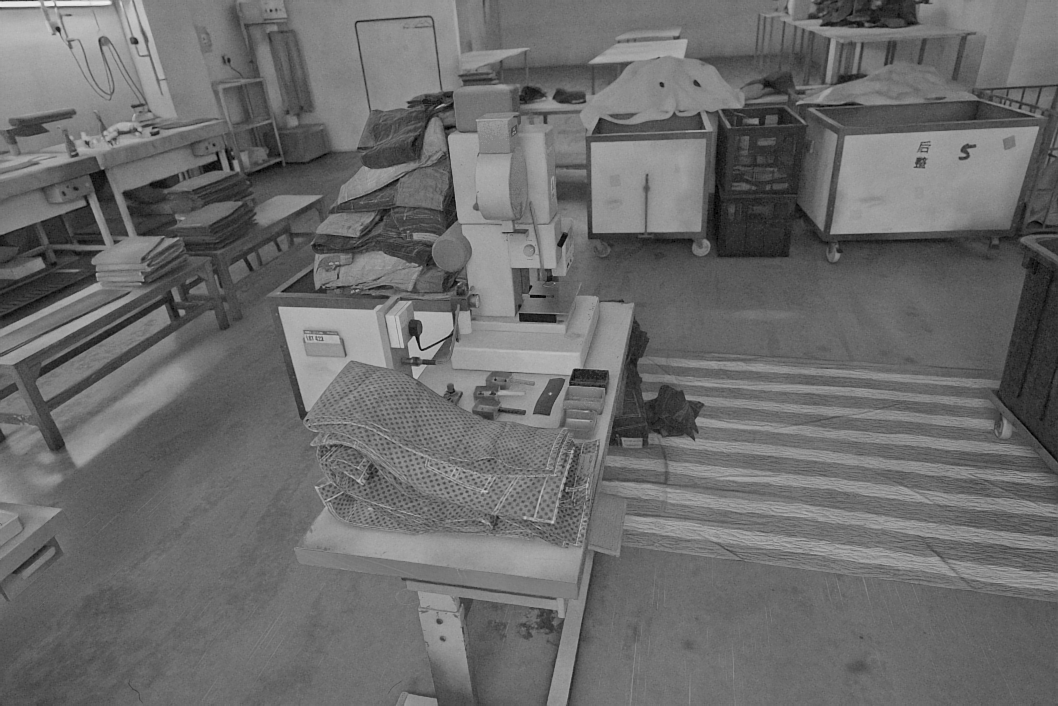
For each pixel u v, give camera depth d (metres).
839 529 2.224
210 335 3.961
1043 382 2.259
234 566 2.260
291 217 4.632
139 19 6.187
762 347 3.376
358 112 8.733
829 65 11.681
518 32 18.391
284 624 2.029
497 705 1.748
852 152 3.985
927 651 1.806
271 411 3.142
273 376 3.451
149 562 2.306
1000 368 3.050
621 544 2.229
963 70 6.687
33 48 5.540
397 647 1.928
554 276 2.037
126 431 3.071
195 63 6.914
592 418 1.538
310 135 8.507
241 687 1.848
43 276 5.146
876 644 1.835
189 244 3.945
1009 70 4.998
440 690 1.618
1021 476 2.398
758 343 3.417
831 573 2.063
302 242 4.781
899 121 4.583
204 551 2.335
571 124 9.789
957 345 3.262
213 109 7.201
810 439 2.671
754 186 4.284
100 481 2.742
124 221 5.296
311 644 1.958
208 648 1.971
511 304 1.833
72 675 1.922
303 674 1.871
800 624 1.907
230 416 3.127
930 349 3.245
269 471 2.724
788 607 1.961
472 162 1.655
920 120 4.566
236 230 4.092
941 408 2.801
